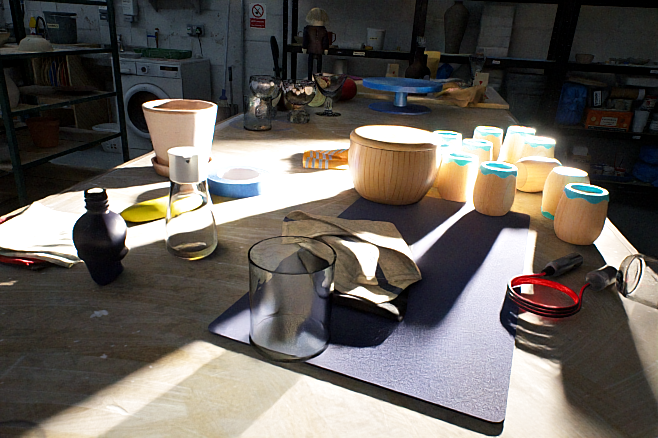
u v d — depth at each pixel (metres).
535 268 0.677
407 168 0.818
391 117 1.729
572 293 0.589
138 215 0.738
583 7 3.743
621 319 0.567
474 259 0.687
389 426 0.396
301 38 3.800
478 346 0.498
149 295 0.560
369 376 0.447
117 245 0.553
